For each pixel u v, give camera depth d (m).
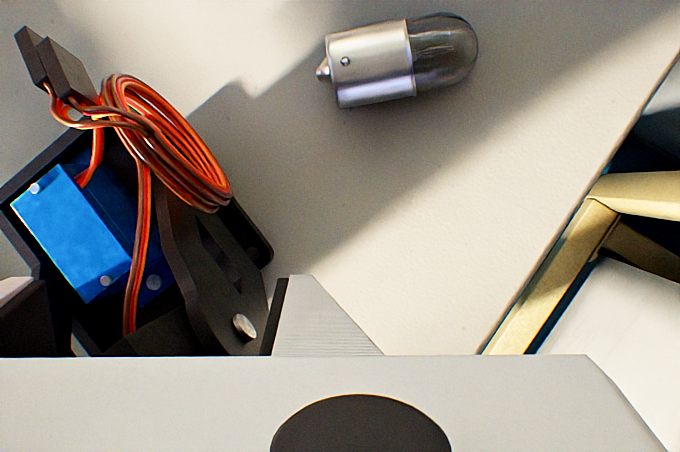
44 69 0.104
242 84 0.142
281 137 0.142
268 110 0.142
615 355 0.640
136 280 0.088
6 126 0.149
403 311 0.142
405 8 0.137
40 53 0.106
